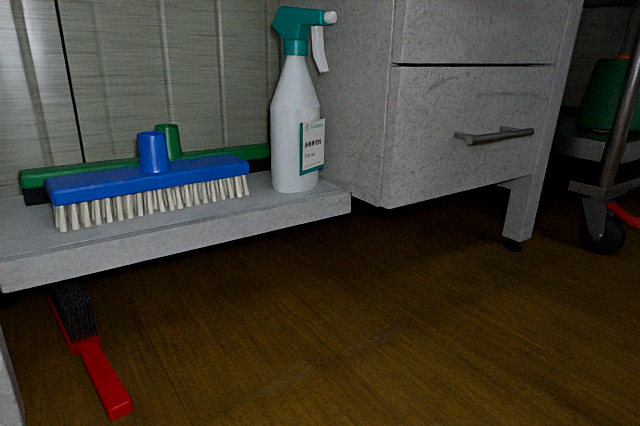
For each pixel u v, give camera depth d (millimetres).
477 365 535
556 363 542
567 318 636
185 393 481
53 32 610
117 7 644
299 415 456
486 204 1103
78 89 649
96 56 649
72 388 484
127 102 693
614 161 743
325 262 783
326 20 541
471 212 1046
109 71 665
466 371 525
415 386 499
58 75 629
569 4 675
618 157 740
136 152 725
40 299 648
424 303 664
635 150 770
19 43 593
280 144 597
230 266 760
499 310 651
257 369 519
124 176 508
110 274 723
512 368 532
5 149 621
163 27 689
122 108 692
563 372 527
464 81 590
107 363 500
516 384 506
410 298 676
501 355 554
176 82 726
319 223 956
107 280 705
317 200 602
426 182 612
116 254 466
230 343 563
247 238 872
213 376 506
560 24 678
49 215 520
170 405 464
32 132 633
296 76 580
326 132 666
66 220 507
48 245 444
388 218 995
